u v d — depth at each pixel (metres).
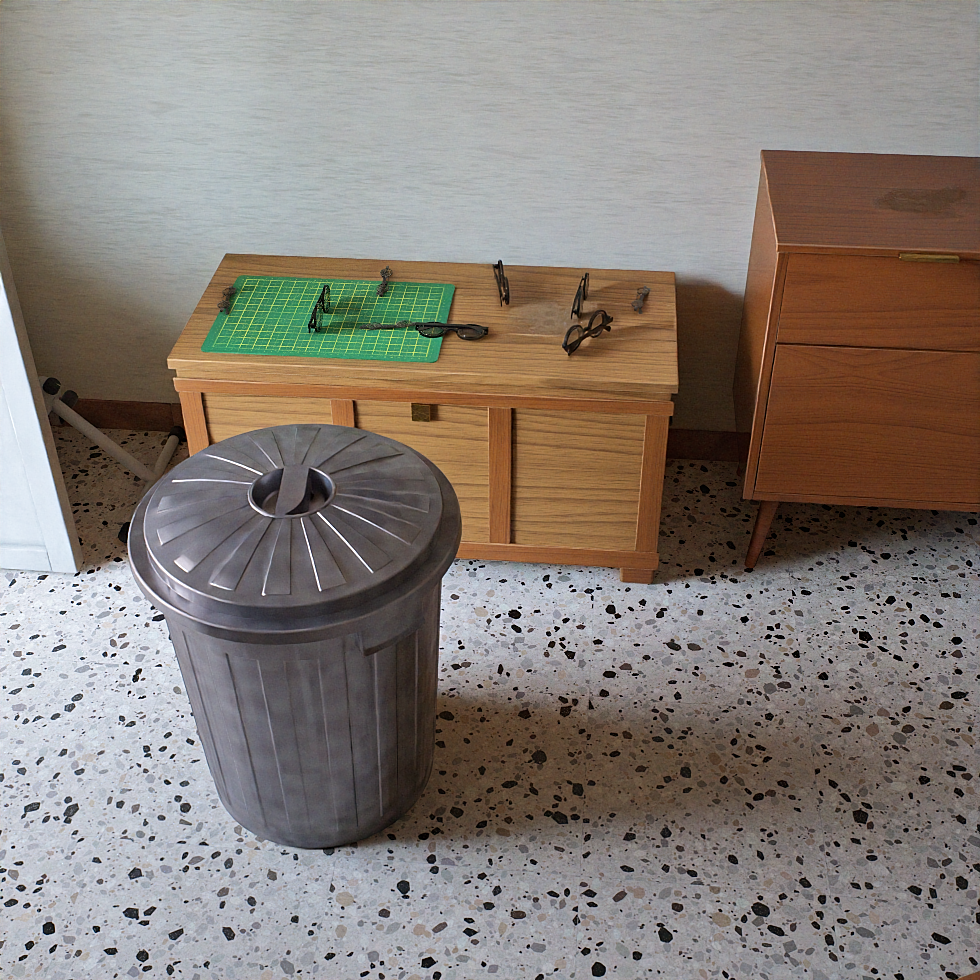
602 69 2.518
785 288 2.305
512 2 2.459
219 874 2.138
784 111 2.532
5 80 2.652
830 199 2.382
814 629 2.586
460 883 2.121
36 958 2.017
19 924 2.065
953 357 2.353
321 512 1.921
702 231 2.701
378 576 1.849
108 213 2.812
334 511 1.927
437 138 2.636
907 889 2.106
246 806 2.142
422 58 2.540
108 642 2.570
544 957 2.013
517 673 2.496
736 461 3.028
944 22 2.403
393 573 1.857
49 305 2.968
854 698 2.439
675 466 3.019
